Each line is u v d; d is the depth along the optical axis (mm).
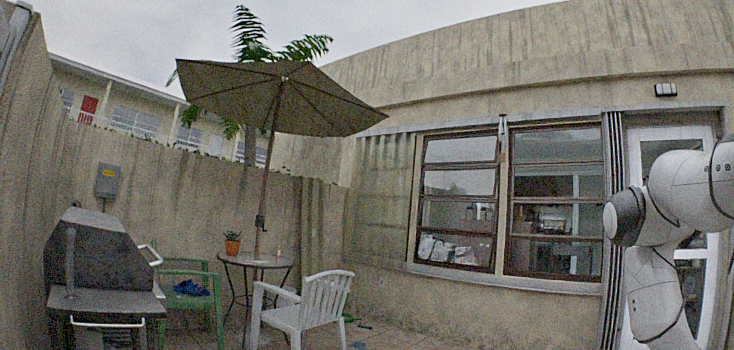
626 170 2112
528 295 2408
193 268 2072
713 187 265
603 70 2356
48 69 523
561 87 2610
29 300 460
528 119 2664
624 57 2265
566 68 2545
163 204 1905
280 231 2877
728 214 253
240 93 2520
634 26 4442
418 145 3326
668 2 4102
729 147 244
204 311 2004
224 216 2372
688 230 413
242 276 2466
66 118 1109
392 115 3613
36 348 413
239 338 1987
